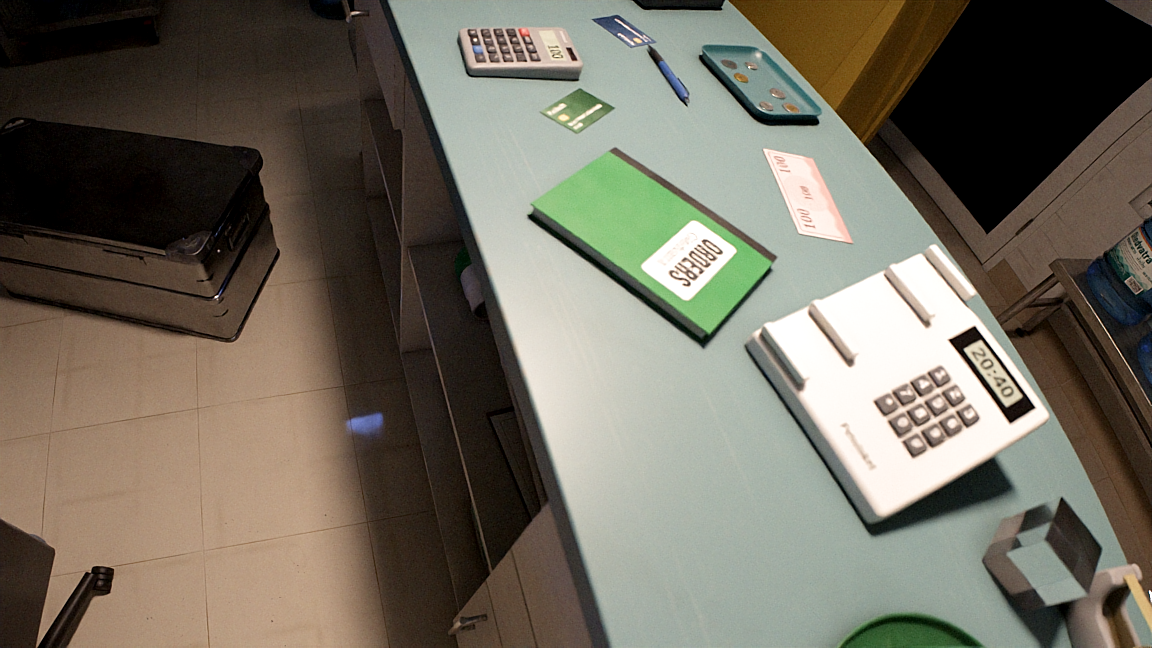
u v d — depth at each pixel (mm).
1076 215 1482
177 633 1165
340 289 1594
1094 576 339
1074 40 1304
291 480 1333
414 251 1051
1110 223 1366
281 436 1381
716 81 645
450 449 1286
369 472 1355
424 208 977
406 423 1419
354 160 1846
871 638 349
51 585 1187
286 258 1634
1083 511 411
